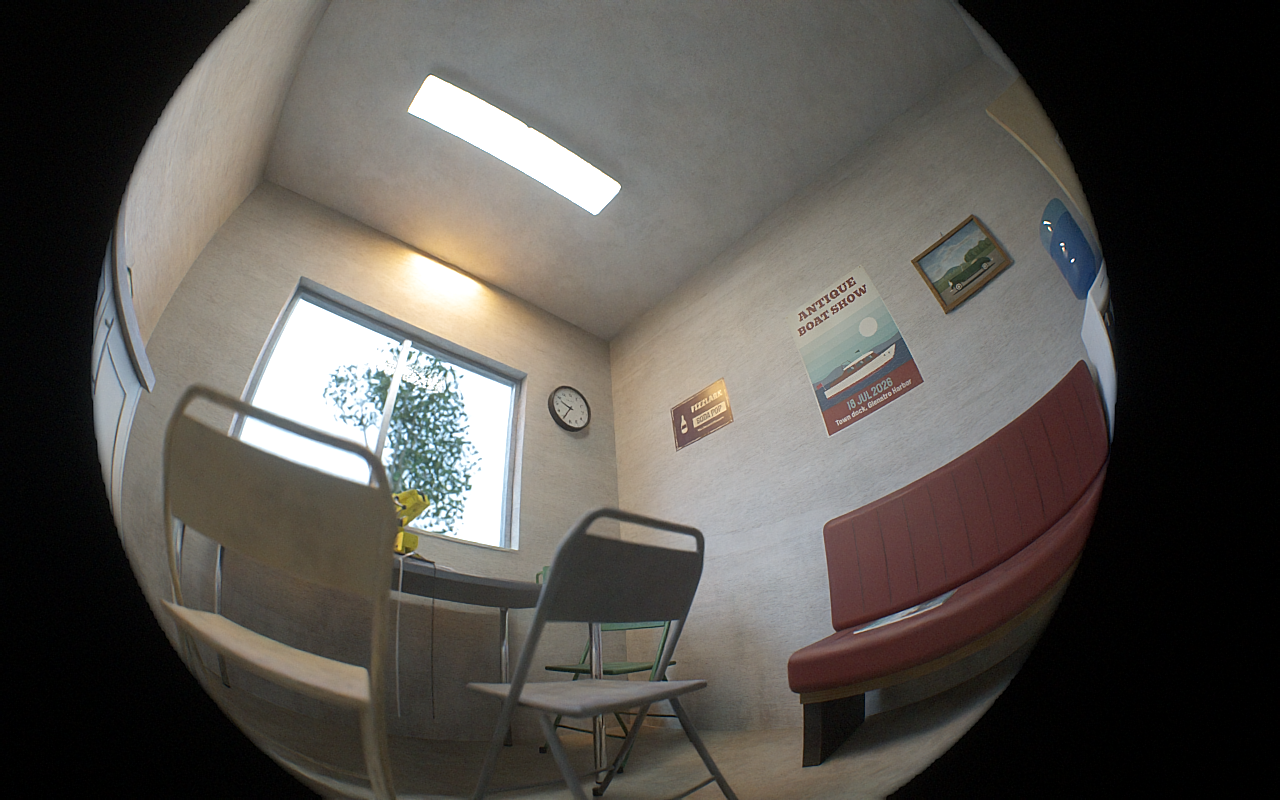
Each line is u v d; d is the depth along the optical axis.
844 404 1.571
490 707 1.331
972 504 0.855
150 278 0.807
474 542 1.773
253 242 1.588
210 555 0.877
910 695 0.760
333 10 1.031
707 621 1.666
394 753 0.767
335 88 1.447
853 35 1.279
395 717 1.043
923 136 1.464
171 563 0.280
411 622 1.370
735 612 1.579
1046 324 0.815
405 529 1.590
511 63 1.556
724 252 2.553
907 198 1.529
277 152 1.641
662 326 2.801
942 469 1.021
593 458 2.552
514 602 1.342
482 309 2.559
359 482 0.501
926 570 0.889
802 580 1.408
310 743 0.520
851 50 1.364
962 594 0.576
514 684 0.568
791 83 1.613
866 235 1.706
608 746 1.225
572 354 2.911
